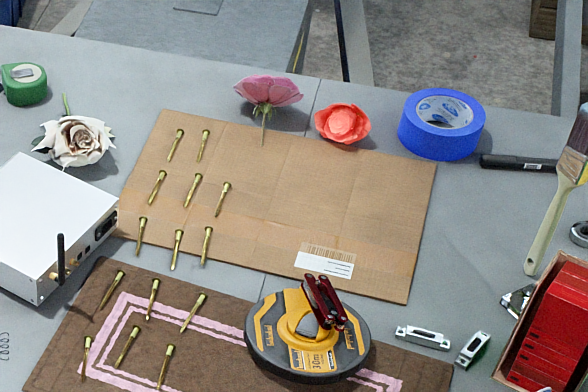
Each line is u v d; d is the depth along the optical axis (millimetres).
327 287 1419
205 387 1367
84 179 1645
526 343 1306
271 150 1670
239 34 2364
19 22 3306
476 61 3096
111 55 1858
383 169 1632
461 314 1440
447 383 1360
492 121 1705
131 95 1781
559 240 1526
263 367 1365
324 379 1337
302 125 1715
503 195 1592
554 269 1290
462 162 1643
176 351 1407
